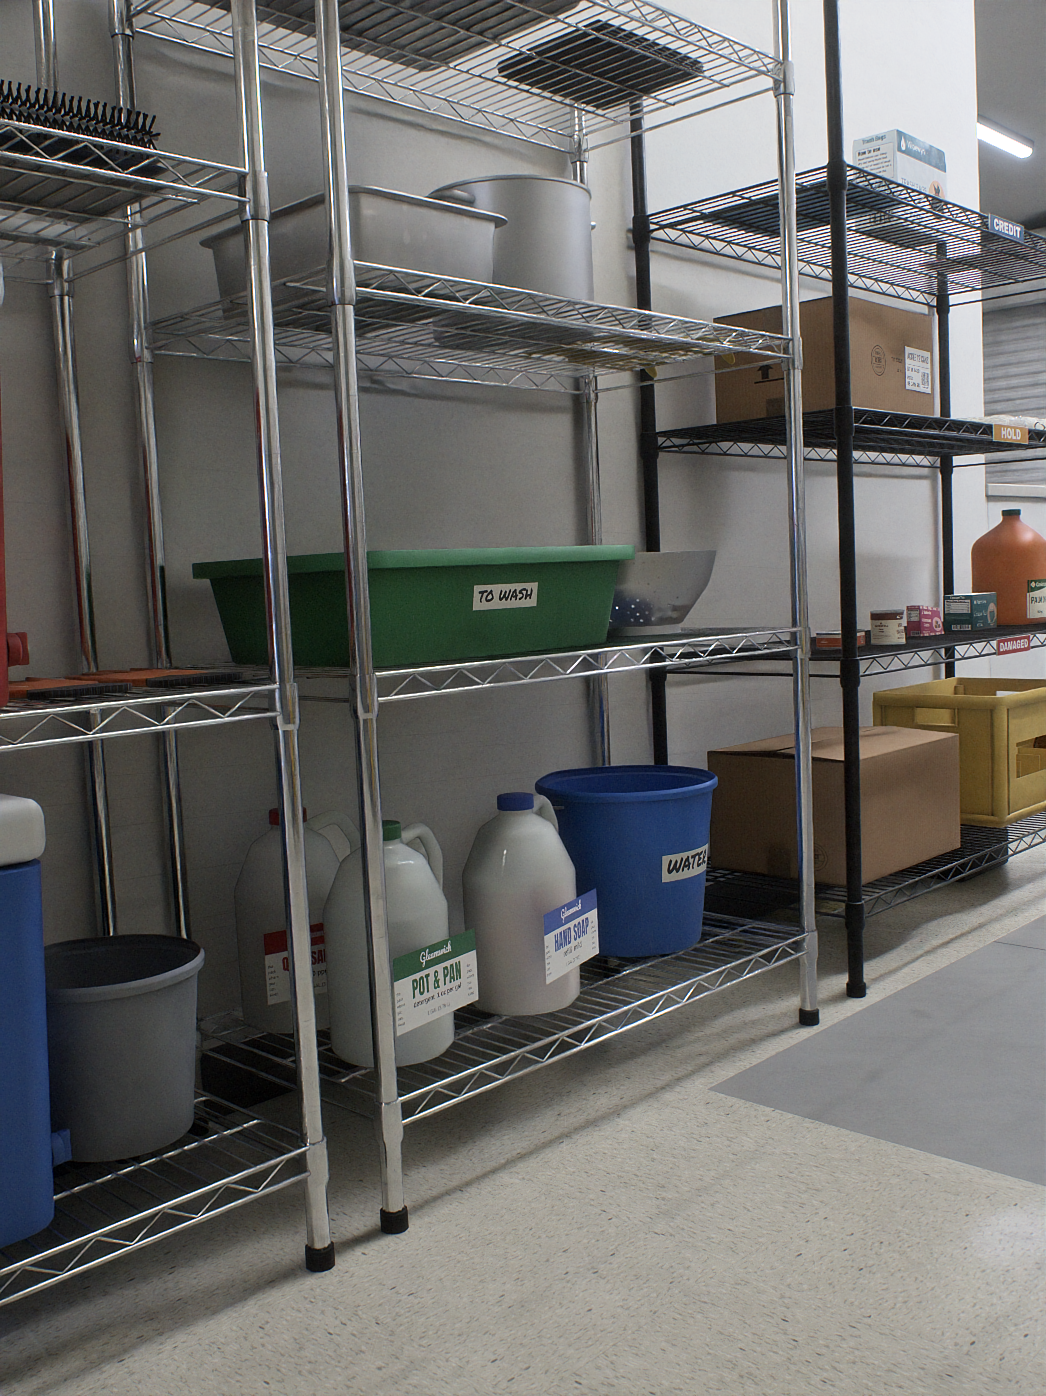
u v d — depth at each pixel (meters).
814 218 2.378
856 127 2.888
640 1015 2.144
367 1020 1.544
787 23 1.919
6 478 1.561
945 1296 1.278
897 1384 1.143
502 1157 1.640
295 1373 1.201
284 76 1.819
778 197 2.141
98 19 1.619
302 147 1.845
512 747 2.185
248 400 1.798
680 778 2.121
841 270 2.068
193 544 1.745
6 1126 1.163
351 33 1.759
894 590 3.067
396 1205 1.457
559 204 1.763
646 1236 1.427
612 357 2.082
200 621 1.757
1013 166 7.150
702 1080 1.858
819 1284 1.313
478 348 1.949
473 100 2.073
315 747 1.899
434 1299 1.319
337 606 1.500
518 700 2.191
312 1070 1.365
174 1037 1.370
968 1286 1.294
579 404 2.273
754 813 2.382
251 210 1.277
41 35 1.536
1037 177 7.377
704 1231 1.431
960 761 2.744
